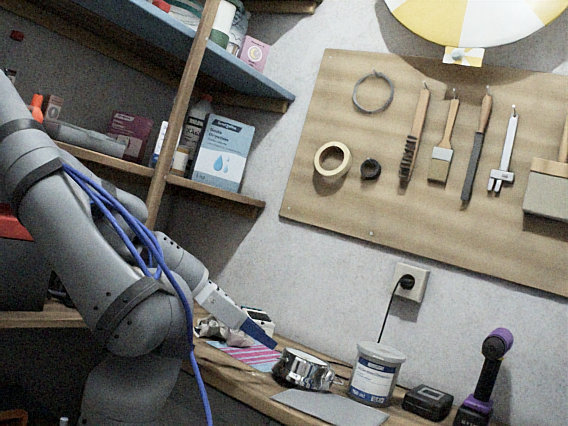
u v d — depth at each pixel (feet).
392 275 4.387
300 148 4.997
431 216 4.237
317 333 4.662
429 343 4.128
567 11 3.897
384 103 4.612
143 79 5.066
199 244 5.528
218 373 3.288
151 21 3.624
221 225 5.413
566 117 3.698
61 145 3.109
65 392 5.034
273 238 5.060
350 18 4.993
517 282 3.795
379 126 4.604
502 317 3.860
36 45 3.995
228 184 4.851
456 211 4.134
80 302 1.680
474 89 4.197
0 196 4.040
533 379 3.652
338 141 4.795
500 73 4.096
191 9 4.535
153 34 3.967
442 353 4.058
